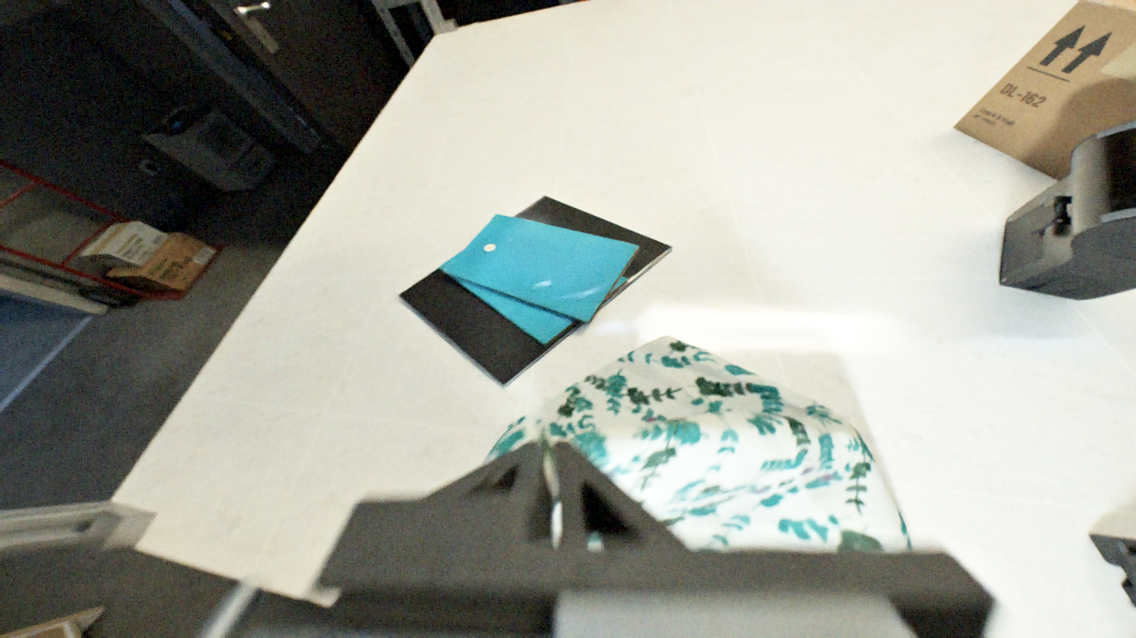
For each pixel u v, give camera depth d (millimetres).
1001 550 200
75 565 1054
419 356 362
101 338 1685
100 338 1687
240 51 783
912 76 455
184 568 982
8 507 1228
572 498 88
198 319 1613
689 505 193
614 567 53
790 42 567
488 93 696
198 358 1463
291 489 309
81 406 1444
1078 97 297
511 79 711
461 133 623
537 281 358
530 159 530
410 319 394
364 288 440
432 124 668
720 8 698
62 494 1212
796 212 368
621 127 528
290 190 2156
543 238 390
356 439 323
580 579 52
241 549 288
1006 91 338
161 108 2078
